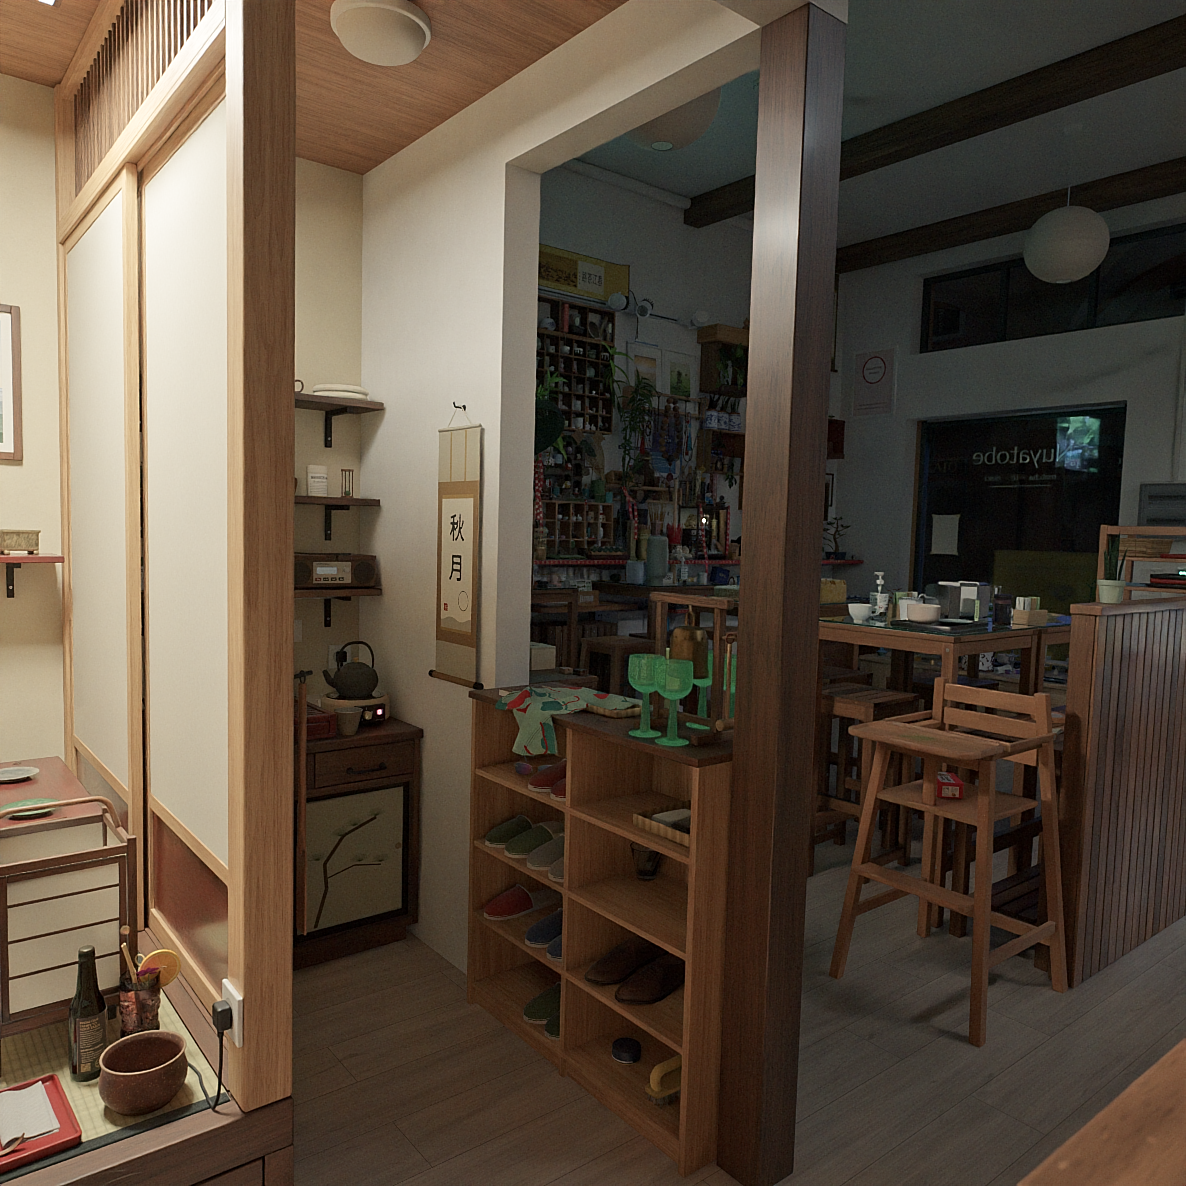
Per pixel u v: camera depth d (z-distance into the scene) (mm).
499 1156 2018
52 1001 1650
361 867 2939
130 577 2114
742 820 1921
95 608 2443
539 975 2695
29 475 2688
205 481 1771
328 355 3224
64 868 1641
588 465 5782
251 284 1425
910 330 6985
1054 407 6222
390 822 2992
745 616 1900
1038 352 6236
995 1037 2558
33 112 2627
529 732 2322
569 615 5137
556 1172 1973
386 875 2998
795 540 1832
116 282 2153
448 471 2798
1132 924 3106
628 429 6097
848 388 7433
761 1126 1907
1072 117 4879
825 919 3312
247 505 1447
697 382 6419
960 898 2591
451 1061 2371
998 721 2876
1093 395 5966
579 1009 2329
